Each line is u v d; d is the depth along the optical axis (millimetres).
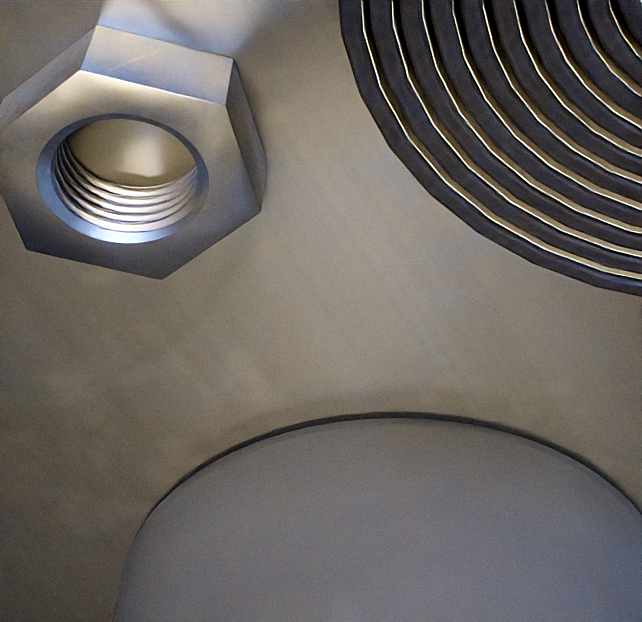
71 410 246
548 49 176
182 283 232
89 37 205
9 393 245
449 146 184
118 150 219
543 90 179
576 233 193
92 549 264
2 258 230
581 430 247
